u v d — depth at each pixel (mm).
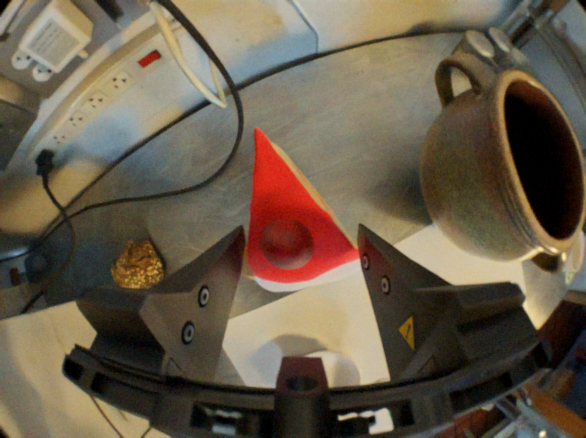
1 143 116
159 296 57
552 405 562
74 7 73
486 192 181
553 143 183
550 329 1124
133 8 127
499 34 280
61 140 225
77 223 402
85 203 402
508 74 147
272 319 376
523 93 171
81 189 416
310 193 126
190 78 191
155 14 111
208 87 374
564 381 731
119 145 380
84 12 91
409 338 72
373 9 304
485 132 167
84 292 51
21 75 85
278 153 126
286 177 126
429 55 379
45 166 211
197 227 387
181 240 388
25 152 202
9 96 89
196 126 393
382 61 382
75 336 238
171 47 143
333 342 371
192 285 77
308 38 349
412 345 70
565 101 354
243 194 385
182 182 391
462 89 373
